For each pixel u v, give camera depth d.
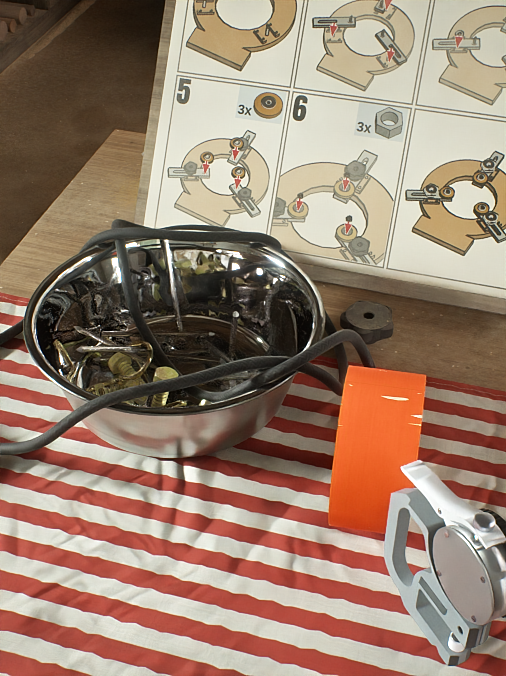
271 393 0.724
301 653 0.626
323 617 0.646
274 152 0.897
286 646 0.630
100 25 3.536
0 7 3.303
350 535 0.695
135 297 0.804
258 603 0.654
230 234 0.809
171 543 0.689
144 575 0.669
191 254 0.840
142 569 0.673
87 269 0.814
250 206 0.907
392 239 0.881
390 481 0.632
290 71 0.888
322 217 0.893
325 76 0.881
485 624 0.577
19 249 0.946
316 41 0.880
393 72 0.868
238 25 0.894
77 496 0.720
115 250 0.825
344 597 0.657
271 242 0.833
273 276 0.815
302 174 0.894
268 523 0.703
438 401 0.795
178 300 0.856
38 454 0.750
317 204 0.893
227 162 0.908
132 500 0.718
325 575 0.670
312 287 0.782
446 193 0.867
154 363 0.796
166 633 0.636
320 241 0.895
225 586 0.663
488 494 0.724
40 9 3.414
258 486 0.728
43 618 0.644
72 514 0.708
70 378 0.733
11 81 3.215
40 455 0.749
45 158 2.863
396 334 0.857
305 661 0.622
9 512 0.709
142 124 3.013
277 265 0.810
